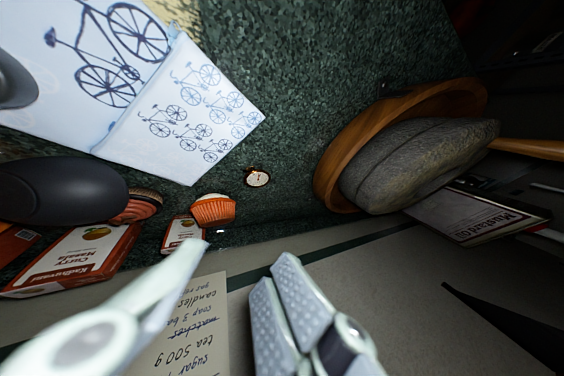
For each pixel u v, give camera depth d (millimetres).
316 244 388
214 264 276
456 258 472
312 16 133
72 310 182
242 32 125
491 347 250
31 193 104
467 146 194
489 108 813
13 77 80
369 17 149
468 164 248
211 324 198
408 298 301
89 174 125
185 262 53
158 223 259
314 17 134
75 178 118
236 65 139
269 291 78
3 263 159
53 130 122
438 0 159
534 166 705
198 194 242
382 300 284
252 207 327
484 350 243
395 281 333
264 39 133
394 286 320
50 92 108
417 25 171
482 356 235
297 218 464
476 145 200
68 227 202
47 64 99
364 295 286
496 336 269
